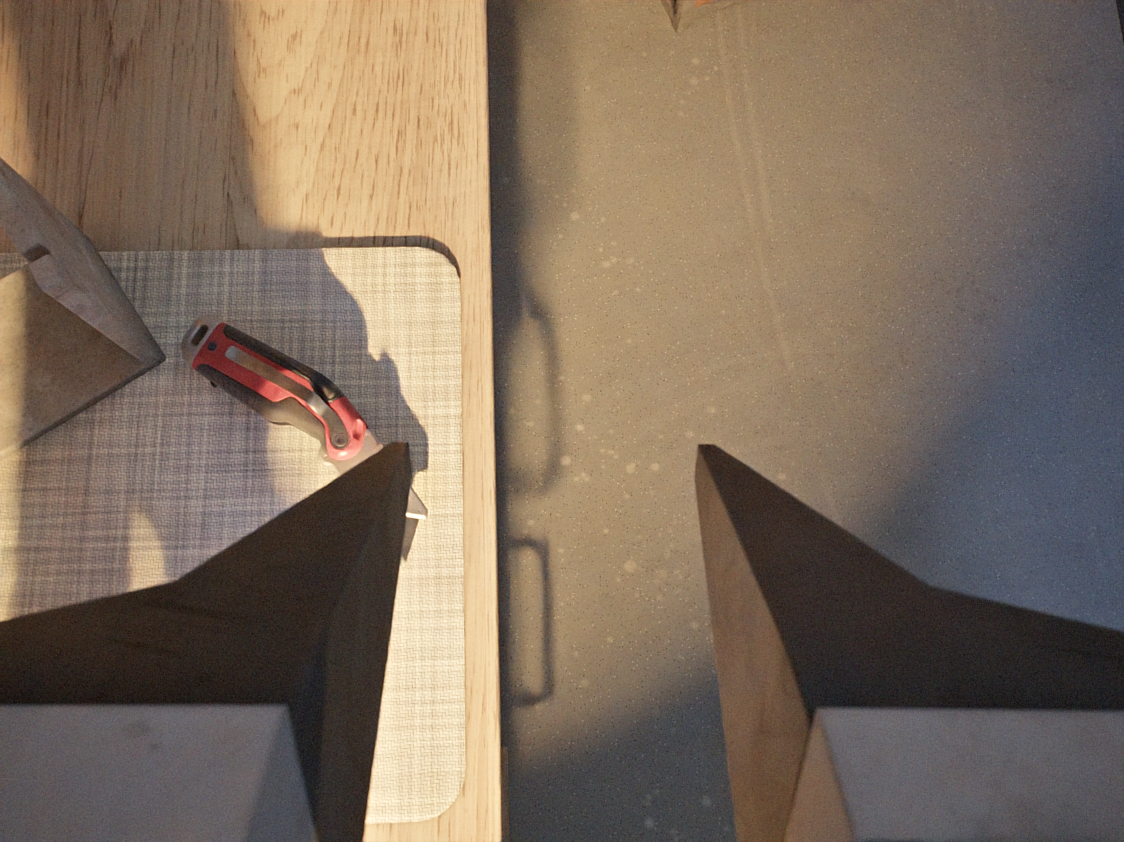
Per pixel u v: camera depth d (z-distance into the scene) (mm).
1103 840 64
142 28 545
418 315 508
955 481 1383
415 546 479
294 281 510
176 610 87
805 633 84
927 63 1544
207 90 537
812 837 74
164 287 507
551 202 1464
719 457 127
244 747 70
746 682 99
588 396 1393
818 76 1531
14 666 79
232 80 539
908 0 1570
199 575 94
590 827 1256
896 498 1374
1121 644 83
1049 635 84
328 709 86
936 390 1414
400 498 125
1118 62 1556
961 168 1502
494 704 465
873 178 1492
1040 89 1539
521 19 1537
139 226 517
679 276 1443
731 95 1518
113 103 533
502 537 1341
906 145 1508
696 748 1284
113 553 473
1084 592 1352
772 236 1463
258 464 486
